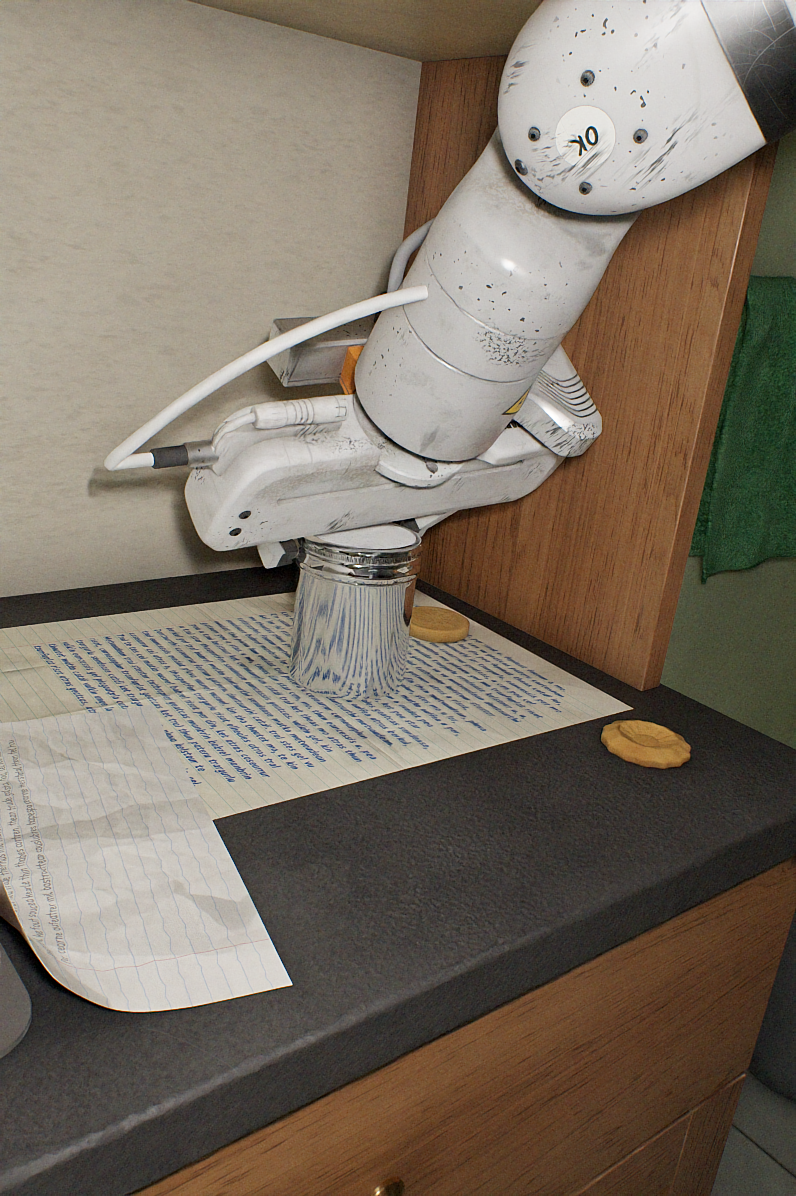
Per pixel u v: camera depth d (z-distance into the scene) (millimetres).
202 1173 329
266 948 358
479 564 716
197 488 472
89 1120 283
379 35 623
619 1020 478
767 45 275
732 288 537
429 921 384
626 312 589
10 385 601
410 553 535
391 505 516
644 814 477
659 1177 577
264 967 349
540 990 423
